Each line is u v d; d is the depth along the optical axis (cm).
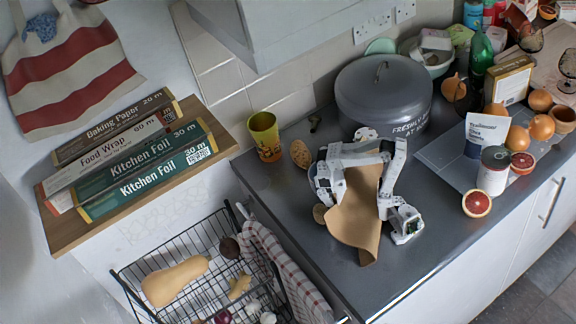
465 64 144.6
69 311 85.1
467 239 103.1
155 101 104.4
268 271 146.4
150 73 104.5
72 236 89.4
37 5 80.5
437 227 106.7
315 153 129.4
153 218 106.2
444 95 132.4
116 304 128.8
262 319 151.2
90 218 90.4
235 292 128.6
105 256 128.4
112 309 120.6
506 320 175.1
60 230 91.0
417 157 121.8
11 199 87.7
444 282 115.1
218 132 102.5
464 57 147.1
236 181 141.4
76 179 91.6
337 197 106.8
